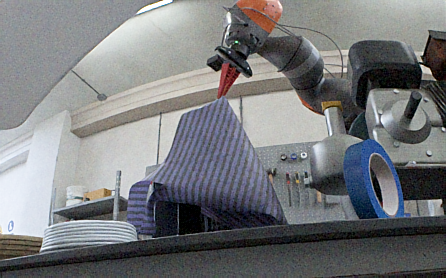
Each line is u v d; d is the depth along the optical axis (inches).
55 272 16.07
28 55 5.02
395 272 12.39
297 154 112.42
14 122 7.52
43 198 119.96
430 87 19.37
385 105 19.86
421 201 101.19
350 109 35.87
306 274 13.17
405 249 12.37
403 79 20.46
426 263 12.11
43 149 124.16
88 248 14.27
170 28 87.07
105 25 4.91
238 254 13.86
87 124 125.99
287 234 12.31
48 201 118.91
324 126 111.29
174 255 14.50
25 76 5.70
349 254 12.87
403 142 19.49
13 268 16.63
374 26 84.98
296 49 29.84
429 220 11.15
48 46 4.98
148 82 117.00
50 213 118.86
